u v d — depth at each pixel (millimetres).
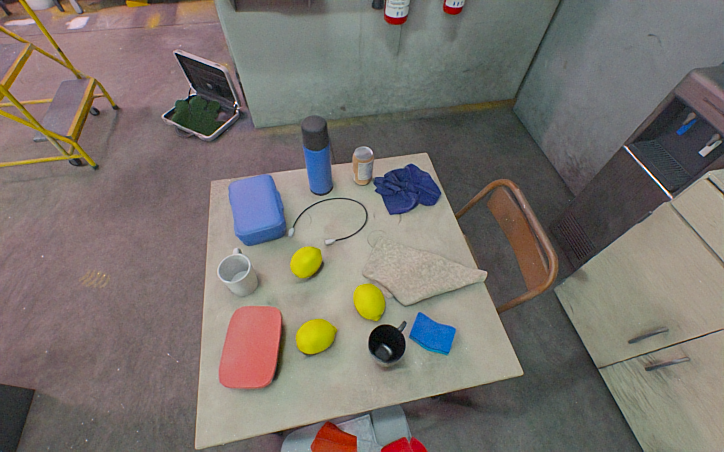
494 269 1757
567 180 2075
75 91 2120
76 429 1325
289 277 910
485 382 773
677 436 1129
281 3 1734
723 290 934
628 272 1216
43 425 1330
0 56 1884
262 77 2042
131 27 3080
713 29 1252
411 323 846
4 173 2062
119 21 3137
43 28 1935
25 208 1918
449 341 795
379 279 887
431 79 2294
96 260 1742
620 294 1264
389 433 953
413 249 961
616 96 1672
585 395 1429
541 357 1513
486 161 2201
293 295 881
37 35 2970
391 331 759
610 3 1629
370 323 844
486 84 2421
